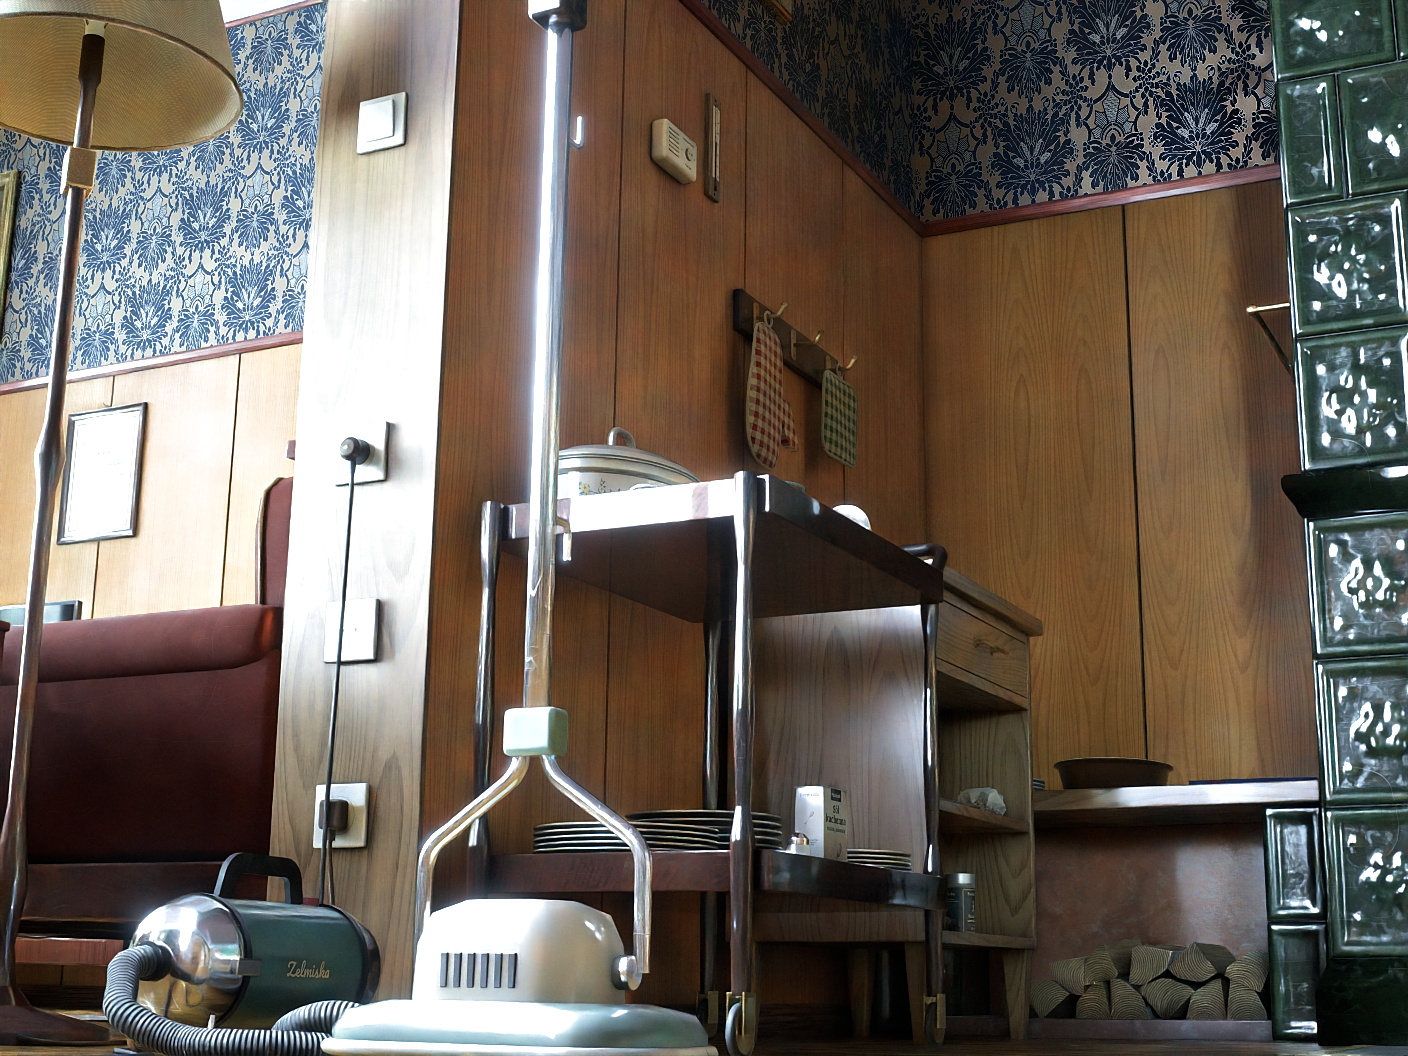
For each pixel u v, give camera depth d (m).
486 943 1.425
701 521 2.475
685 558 2.689
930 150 4.596
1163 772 3.787
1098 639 4.125
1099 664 4.112
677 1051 1.367
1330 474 3.287
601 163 3.130
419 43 2.793
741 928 2.287
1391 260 3.355
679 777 3.167
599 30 3.168
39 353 5.837
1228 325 4.148
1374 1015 3.069
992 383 4.370
